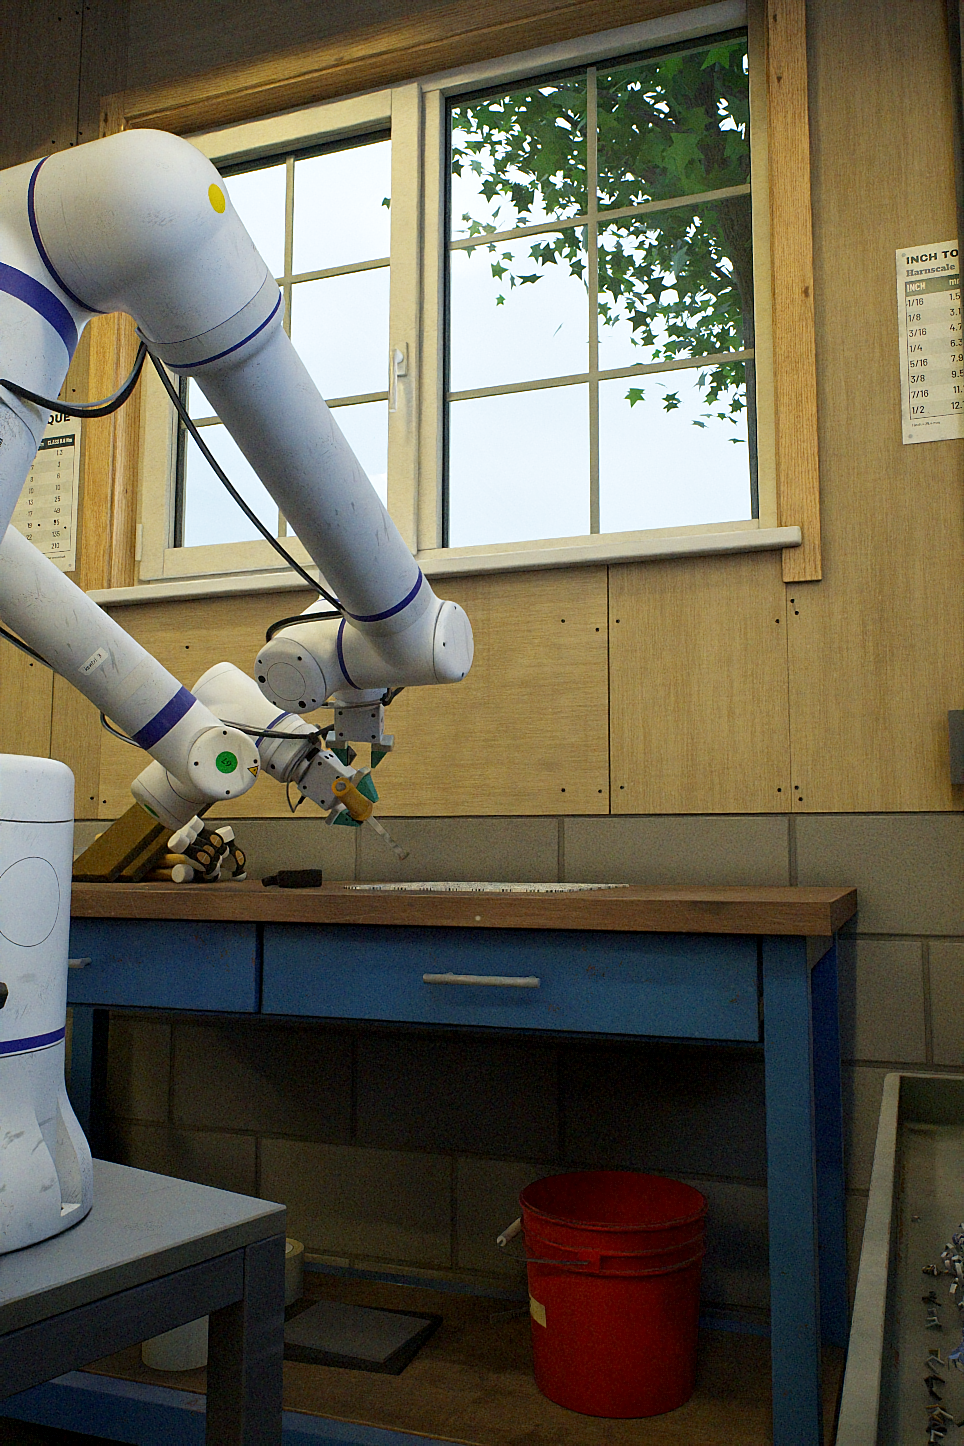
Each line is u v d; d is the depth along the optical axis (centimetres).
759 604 198.1
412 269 234.4
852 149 200.8
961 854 183.2
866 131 200.2
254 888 172.0
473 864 211.3
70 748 245.1
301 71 241.0
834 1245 175.3
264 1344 72.1
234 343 102.9
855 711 191.0
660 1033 137.7
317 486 116.8
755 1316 186.7
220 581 232.2
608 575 210.0
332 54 238.7
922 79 197.9
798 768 193.2
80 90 263.0
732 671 198.5
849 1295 182.2
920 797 186.2
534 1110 202.6
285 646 138.5
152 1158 228.0
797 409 198.1
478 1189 204.6
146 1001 162.7
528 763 209.6
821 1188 176.8
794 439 197.8
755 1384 161.2
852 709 191.2
